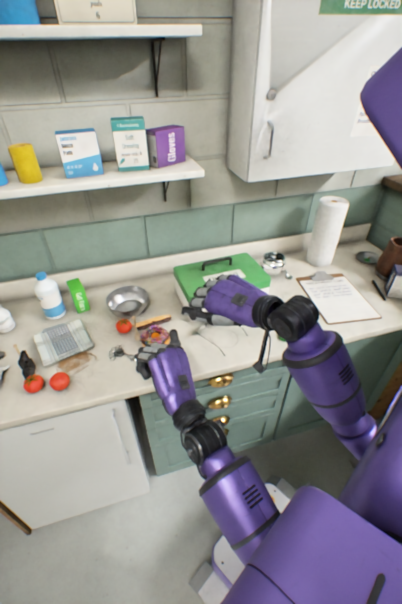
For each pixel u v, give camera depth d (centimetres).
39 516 135.5
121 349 109.3
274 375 123.1
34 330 119.1
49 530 144.9
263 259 141.7
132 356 107.2
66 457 113.8
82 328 116.8
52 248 126.6
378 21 90.7
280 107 97.5
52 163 108.4
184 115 110.8
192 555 136.9
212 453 73.2
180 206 131.1
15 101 95.6
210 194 131.6
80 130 94.0
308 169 113.2
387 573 18.9
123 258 138.4
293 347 70.4
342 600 18.3
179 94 106.6
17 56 89.7
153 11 92.0
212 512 67.7
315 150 109.5
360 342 127.4
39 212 116.9
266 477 161.2
